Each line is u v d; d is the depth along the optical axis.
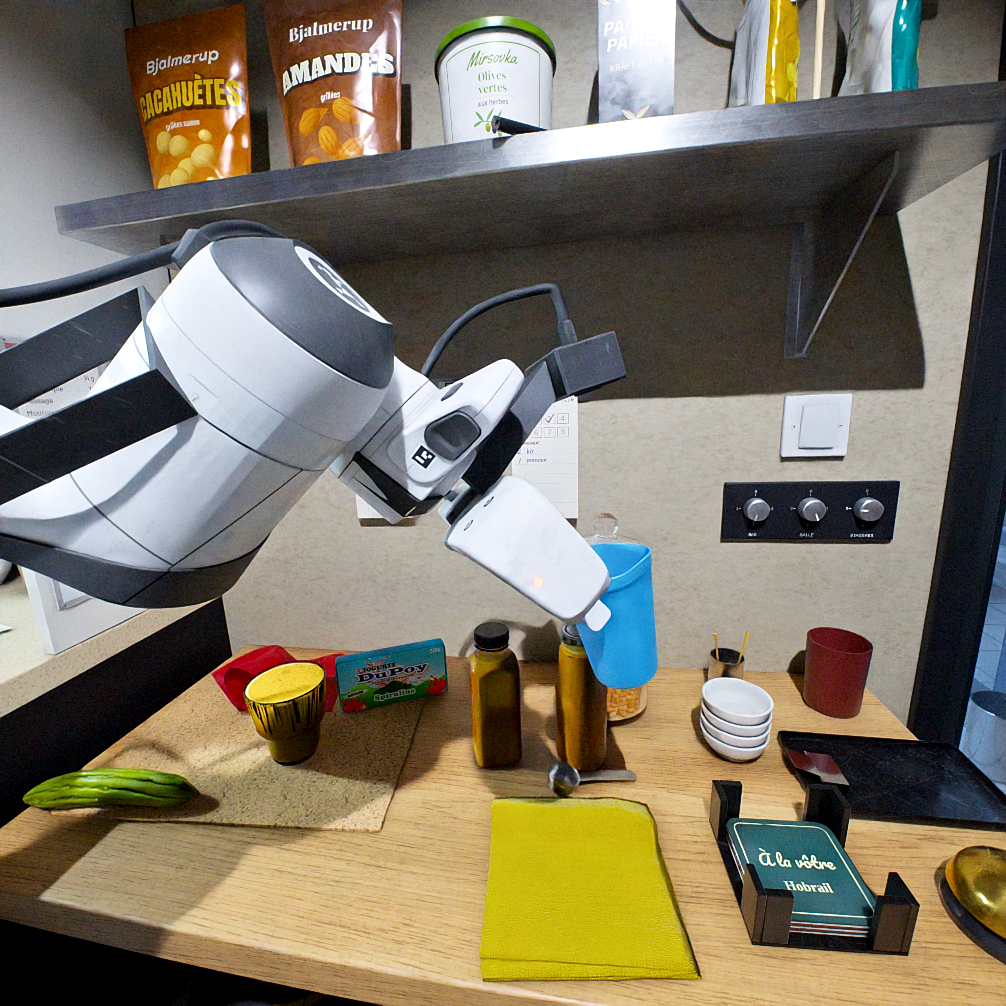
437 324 0.680
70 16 0.571
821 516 0.623
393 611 0.790
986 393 0.568
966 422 0.579
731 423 0.642
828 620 0.674
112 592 0.191
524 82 0.457
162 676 0.717
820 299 0.541
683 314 0.624
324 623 0.818
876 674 0.678
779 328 0.608
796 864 0.391
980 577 0.617
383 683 0.646
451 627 0.778
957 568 0.615
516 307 0.657
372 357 0.199
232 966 0.370
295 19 0.530
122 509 0.180
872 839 0.425
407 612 0.786
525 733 0.592
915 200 0.513
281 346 0.170
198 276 0.169
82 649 0.597
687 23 0.555
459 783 0.516
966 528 0.603
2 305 0.194
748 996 0.315
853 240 0.472
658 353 0.639
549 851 0.423
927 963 0.326
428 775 0.529
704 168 0.432
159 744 0.587
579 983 0.329
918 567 0.639
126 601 0.195
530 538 0.240
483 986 0.330
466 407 0.247
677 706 0.631
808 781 0.492
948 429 0.598
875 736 0.555
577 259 0.631
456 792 0.504
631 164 0.421
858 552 0.648
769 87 0.427
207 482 0.184
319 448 0.203
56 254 0.565
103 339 0.205
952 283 0.565
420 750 0.569
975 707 1.576
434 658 0.663
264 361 0.170
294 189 0.459
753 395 0.630
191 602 0.216
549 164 0.419
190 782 0.523
